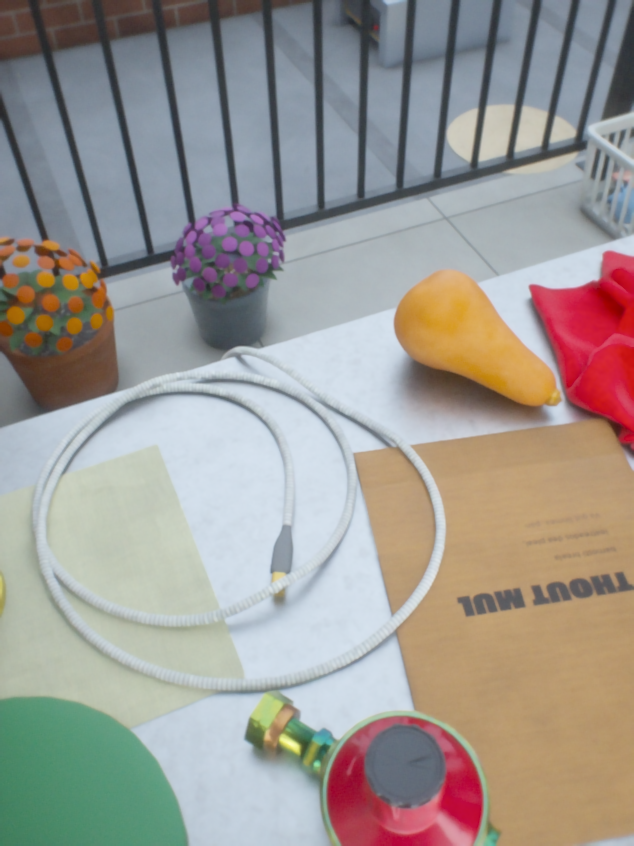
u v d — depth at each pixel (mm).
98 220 2085
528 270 631
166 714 404
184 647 426
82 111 2460
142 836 255
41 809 261
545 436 514
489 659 416
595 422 522
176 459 511
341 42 2749
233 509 485
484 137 2323
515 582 446
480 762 354
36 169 2247
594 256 642
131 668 416
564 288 613
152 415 536
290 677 410
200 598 445
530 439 513
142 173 2228
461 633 426
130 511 484
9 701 285
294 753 375
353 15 2755
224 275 1592
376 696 408
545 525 470
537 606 436
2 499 492
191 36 2796
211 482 499
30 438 525
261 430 526
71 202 2140
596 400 517
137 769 269
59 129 2391
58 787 265
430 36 2607
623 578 446
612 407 511
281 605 443
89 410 540
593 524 470
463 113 2421
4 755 272
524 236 2011
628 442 510
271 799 377
